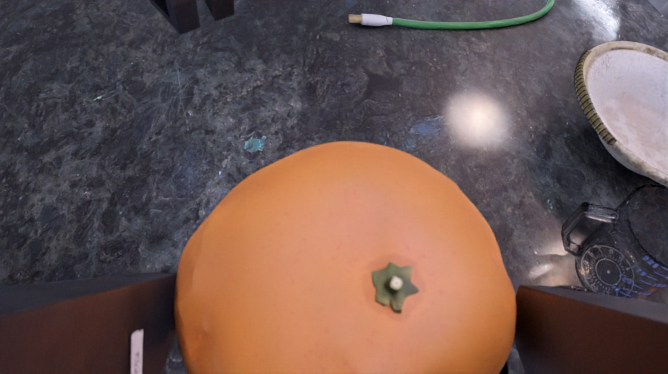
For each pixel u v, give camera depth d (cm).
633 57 45.0
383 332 8.0
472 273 8.6
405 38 50.5
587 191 41.8
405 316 8.2
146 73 44.4
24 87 42.3
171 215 36.7
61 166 38.1
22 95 41.8
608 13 57.9
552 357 8.1
